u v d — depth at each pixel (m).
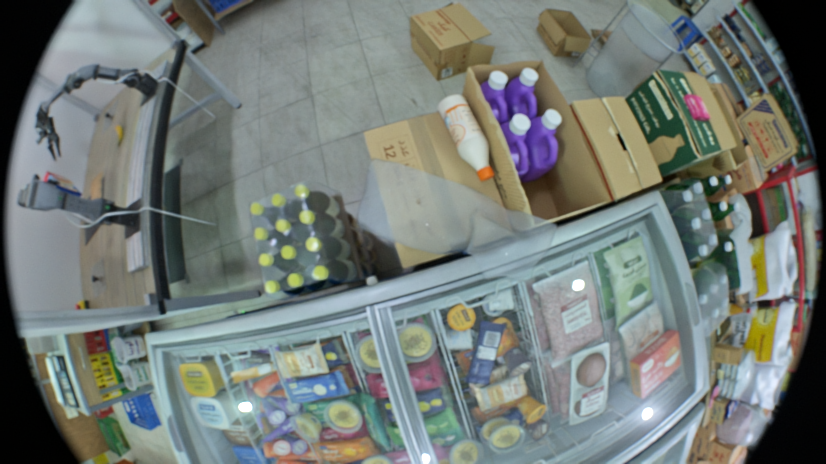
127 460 0.913
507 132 0.644
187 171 1.450
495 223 0.690
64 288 0.494
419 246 0.687
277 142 1.445
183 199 1.419
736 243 0.481
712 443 0.611
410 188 0.710
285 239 0.682
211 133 1.487
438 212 0.699
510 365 0.594
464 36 1.211
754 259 0.639
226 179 1.424
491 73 0.624
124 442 1.026
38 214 0.362
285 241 0.683
